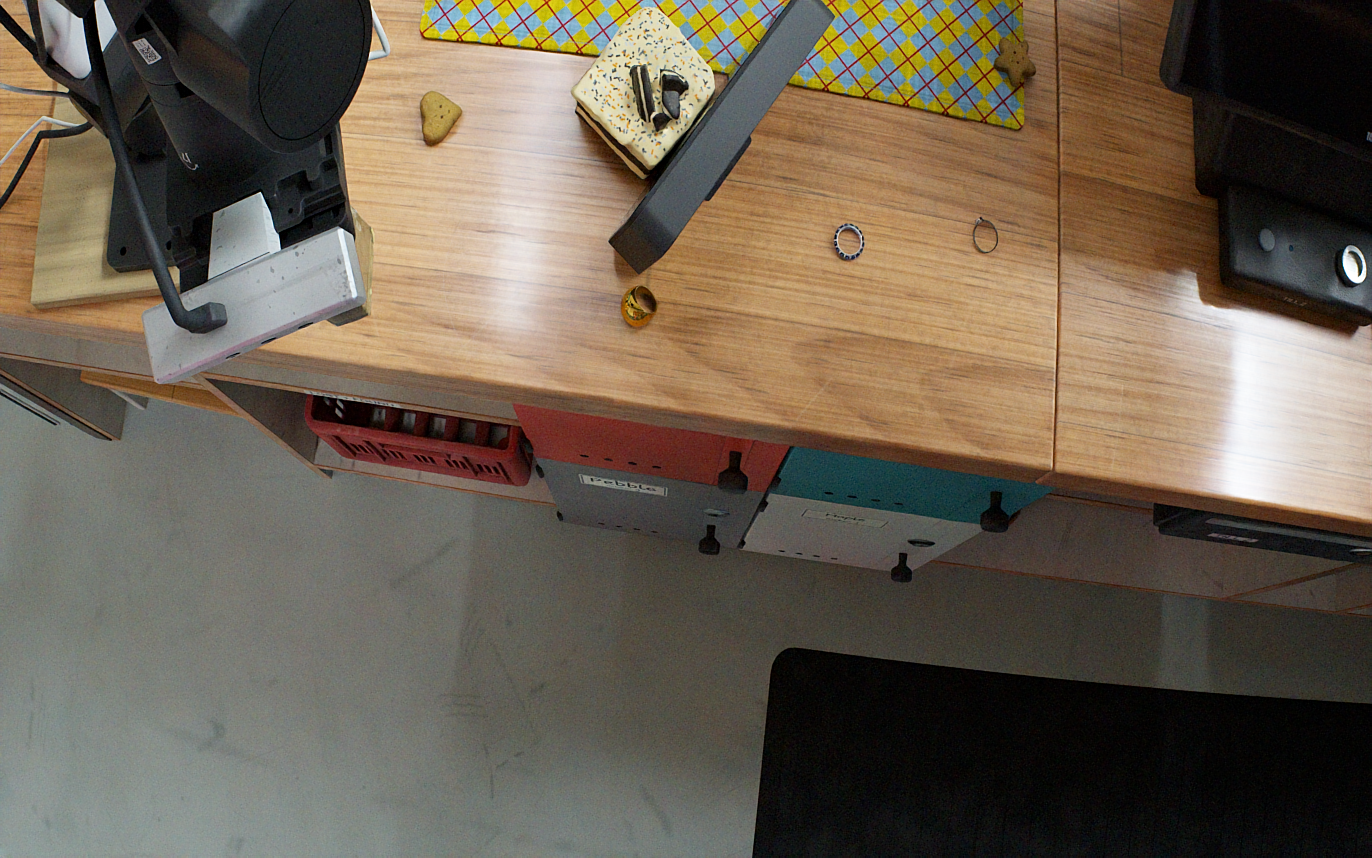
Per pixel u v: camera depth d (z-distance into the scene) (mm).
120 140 346
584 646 1643
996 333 760
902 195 774
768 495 1199
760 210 768
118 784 1573
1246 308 772
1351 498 751
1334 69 635
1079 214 778
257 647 1621
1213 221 783
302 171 432
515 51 782
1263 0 622
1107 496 1098
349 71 364
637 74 727
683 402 743
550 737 1619
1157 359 762
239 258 405
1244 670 1670
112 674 1602
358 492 1667
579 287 754
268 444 1674
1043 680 1655
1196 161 774
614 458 1128
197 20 319
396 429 1573
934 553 1398
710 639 1652
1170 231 779
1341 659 1678
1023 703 1641
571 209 763
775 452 1007
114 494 1649
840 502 1176
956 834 1604
